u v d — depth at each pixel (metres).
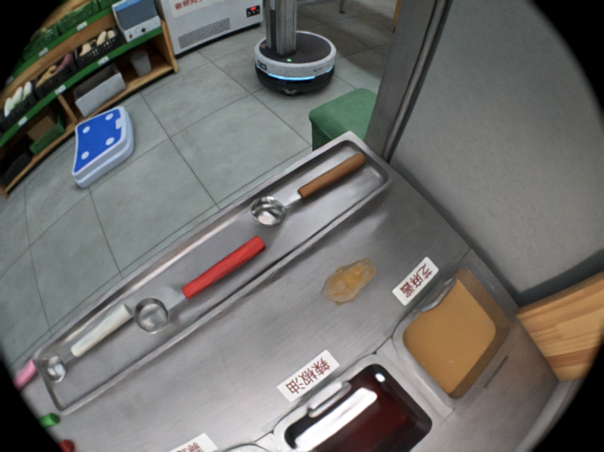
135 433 0.258
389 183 0.411
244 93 1.761
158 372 0.302
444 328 0.368
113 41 1.342
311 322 0.341
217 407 0.289
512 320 0.333
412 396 0.294
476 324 0.368
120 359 0.302
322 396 0.297
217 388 0.300
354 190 0.422
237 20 2.017
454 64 0.279
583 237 0.229
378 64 1.987
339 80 1.851
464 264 0.373
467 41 0.241
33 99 1.144
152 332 0.297
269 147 1.552
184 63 1.958
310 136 1.596
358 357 0.322
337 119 0.933
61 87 1.260
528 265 0.341
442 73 0.303
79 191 1.412
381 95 0.415
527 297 0.367
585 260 0.236
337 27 2.272
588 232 0.219
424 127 0.390
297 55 1.566
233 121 1.640
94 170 1.400
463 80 0.284
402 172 0.495
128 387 0.287
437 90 0.328
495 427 0.264
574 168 0.208
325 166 0.440
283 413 0.290
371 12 2.539
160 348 0.300
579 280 0.254
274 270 0.350
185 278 0.357
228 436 0.272
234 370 0.311
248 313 0.343
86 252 1.247
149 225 1.329
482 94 0.273
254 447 0.264
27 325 1.023
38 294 1.114
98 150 1.397
